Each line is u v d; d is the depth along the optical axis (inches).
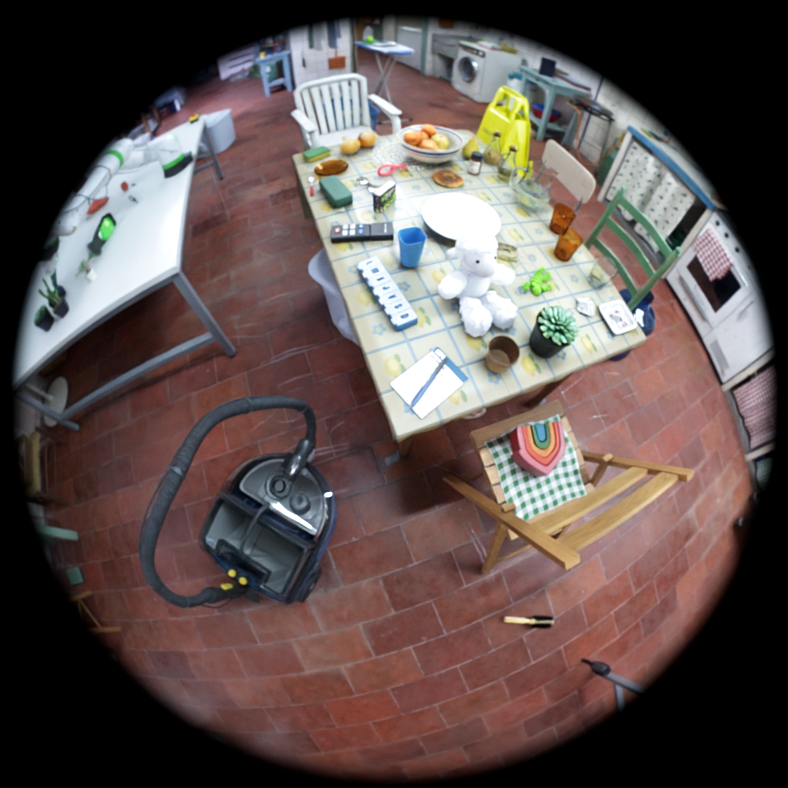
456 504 55.08
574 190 46.59
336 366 63.23
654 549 50.69
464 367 30.75
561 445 37.71
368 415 60.14
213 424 25.08
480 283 30.03
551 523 27.94
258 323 66.46
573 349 31.75
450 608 48.91
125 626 42.47
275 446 57.92
